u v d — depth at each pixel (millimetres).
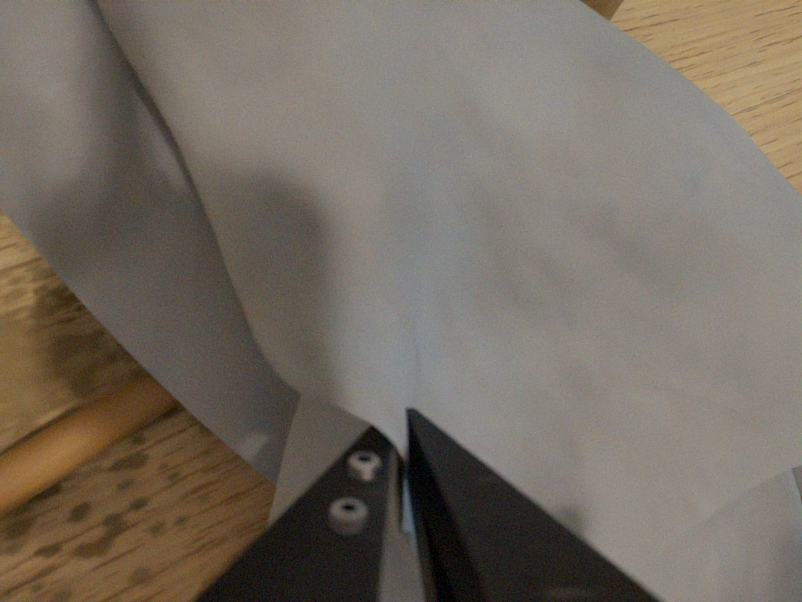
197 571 156
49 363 164
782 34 248
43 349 166
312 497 84
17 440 157
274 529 76
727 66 238
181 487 161
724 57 239
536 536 78
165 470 162
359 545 75
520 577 71
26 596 148
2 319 165
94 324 170
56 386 163
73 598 150
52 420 161
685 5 244
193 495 161
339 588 68
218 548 159
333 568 71
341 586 68
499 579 70
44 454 147
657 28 237
